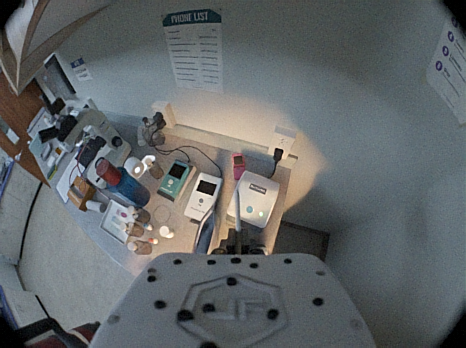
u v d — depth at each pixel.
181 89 0.470
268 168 0.619
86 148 0.484
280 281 0.056
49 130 0.283
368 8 0.099
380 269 0.480
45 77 0.404
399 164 0.351
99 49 0.346
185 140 0.690
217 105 0.489
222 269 0.067
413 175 0.339
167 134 0.711
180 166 0.572
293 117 0.425
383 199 0.539
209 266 0.070
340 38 0.190
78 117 0.387
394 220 0.523
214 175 0.605
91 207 0.490
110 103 0.658
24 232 0.969
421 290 0.159
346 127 0.368
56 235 1.167
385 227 0.579
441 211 0.216
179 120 0.621
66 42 0.279
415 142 0.254
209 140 0.644
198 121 0.590
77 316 0.683
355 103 0.297
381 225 0.620
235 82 0.392
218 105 0.487
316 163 0.552
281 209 0.540
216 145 0.658
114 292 0.993
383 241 0.554
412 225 0.379
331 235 1.184
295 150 0.540
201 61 0.359
